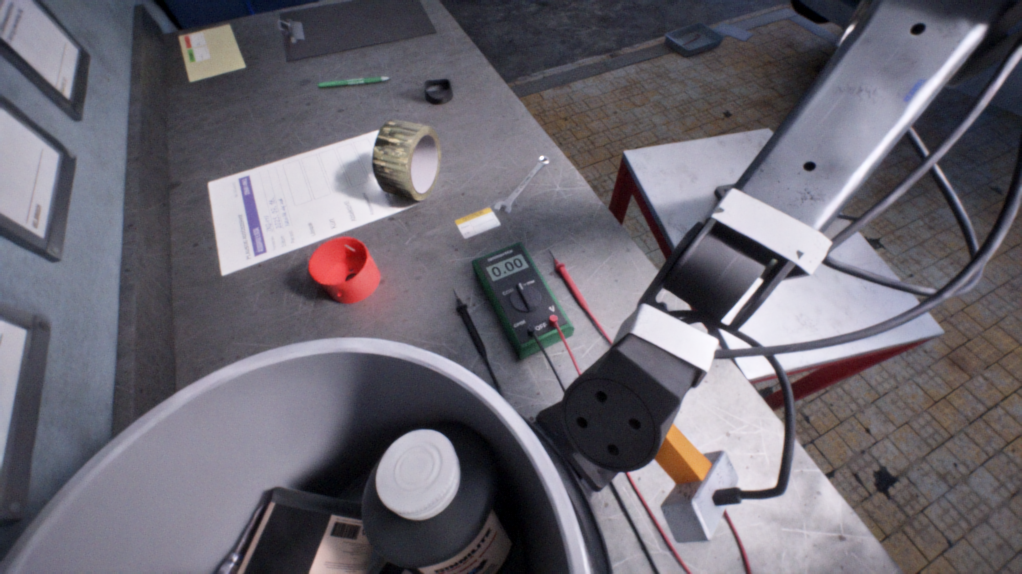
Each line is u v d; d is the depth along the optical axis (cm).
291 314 52.3
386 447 39.0
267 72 82.0
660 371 21.2
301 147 69.7
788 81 232.6
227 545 29.0
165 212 60.4
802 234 23.1
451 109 75.4
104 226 49.6
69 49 56.7
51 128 47.7
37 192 41.5
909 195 184.0
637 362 20.9
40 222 40.3
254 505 30.5
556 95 225.4
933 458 124.5
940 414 131.7
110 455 20.4
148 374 43.8
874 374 138.9
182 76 81.3
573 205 62.4
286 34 89.9
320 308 52.7
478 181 65.2
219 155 68.6
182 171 66.6
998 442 126.9
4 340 32.5
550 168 66.8
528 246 58.1
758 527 39.6
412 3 97.2
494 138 70.9
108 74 64.7
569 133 207.9
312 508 27.7
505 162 67.6
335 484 38.6
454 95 77.7
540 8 279.6
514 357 49.1
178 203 62.7
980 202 181.7
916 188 186.4
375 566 31.9
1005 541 113.0
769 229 23.7
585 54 247.9
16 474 29.1
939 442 127.0
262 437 27.7
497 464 31.3
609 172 192.4
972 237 28.9
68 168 46.4
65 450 34.0
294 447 30.8
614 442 22.2
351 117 74.1
